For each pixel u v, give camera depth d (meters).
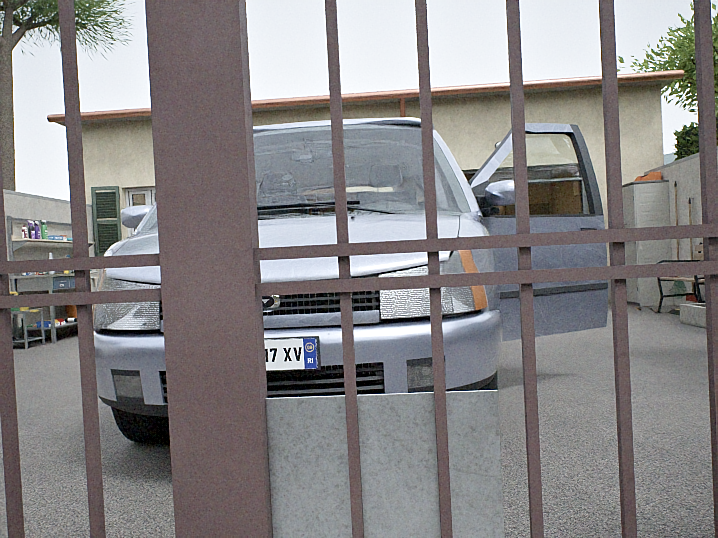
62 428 3.373
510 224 3.515
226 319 0.779
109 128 9.867
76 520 2.098
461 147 9.485
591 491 2.120
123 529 2.004
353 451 0.784
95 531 0.811
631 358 4.604
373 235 2.460
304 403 0.802
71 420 3.548
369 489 0.799
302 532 0.806
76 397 4.208
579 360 4.632
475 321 2.333
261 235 2.566
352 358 0.782
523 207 0.763
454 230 2.568
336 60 0.775
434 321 0.773
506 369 4.423
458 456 0.790
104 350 2.333
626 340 0.758
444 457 0.776
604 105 0.761
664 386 3.638
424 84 0.768
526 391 0.767
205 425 0.784
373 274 2.256
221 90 0.773
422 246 0.766
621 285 0.757
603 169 9.344
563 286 3.694
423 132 0.769
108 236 9.826
